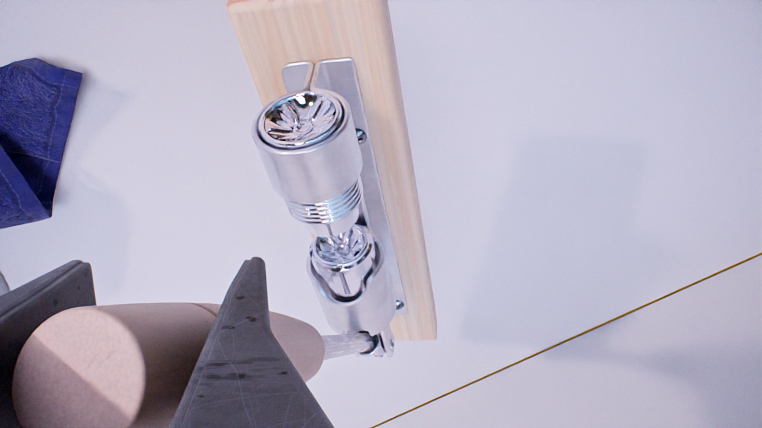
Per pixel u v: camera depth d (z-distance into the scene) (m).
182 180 0.344
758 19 0.320
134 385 0.073
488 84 0.328
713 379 0.365
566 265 0.401
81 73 0.293
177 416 0.055
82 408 0.074
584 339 0.433
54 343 0.076
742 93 0.343
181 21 0.297
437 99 0.330
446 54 0.317
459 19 0.307
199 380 0.060
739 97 0.344
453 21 0.308
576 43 0.319
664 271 0.411
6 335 0.077
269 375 0.061
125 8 0.291
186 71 0.310
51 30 0.294
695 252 0.404
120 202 0.348
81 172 0.336
